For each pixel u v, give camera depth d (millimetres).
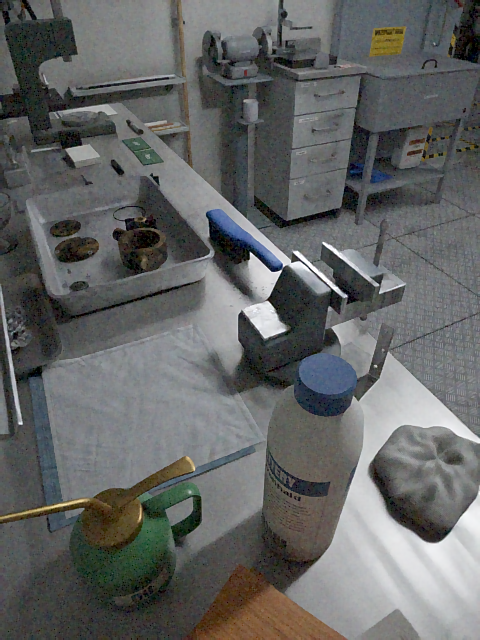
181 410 604
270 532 446
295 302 611
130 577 380
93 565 380
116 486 520
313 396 311
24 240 948
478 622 414
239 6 2237
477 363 1912
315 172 2572
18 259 892
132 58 2161
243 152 2520
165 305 780
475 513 496
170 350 692
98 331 729
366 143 3087
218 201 1085
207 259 787
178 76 2258
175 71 2289
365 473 536
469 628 410
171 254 902
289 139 2393
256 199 2962
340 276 671
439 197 3031
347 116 2441
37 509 331
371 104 2380
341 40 2522
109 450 557
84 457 549
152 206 1050
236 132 2447
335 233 2748
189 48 2252
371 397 625
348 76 2295
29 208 963
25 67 1279
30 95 1328
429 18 2694
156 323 744
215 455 552
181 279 804
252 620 369
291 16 2384
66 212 1018
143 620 417
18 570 450
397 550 467
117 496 399
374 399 622
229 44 2143
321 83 2250
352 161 3126
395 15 2602
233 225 884
